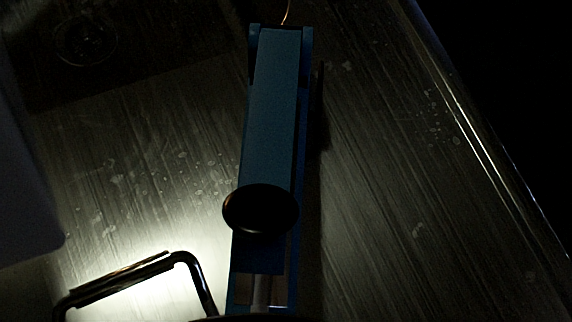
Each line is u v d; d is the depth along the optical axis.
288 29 0.854
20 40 1.175
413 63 0.965
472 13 2.118
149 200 0.882
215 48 1.178
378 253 0.863
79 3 1.206
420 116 0.935
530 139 1.965
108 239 0.862
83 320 0.824
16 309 0.827
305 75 0.862
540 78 2.039
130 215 0.874
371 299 0.842
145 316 0.828
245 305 0.752
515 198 0.889
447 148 0.918
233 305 0.759
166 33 1.187
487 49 2.072
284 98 0.754
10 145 0.307
